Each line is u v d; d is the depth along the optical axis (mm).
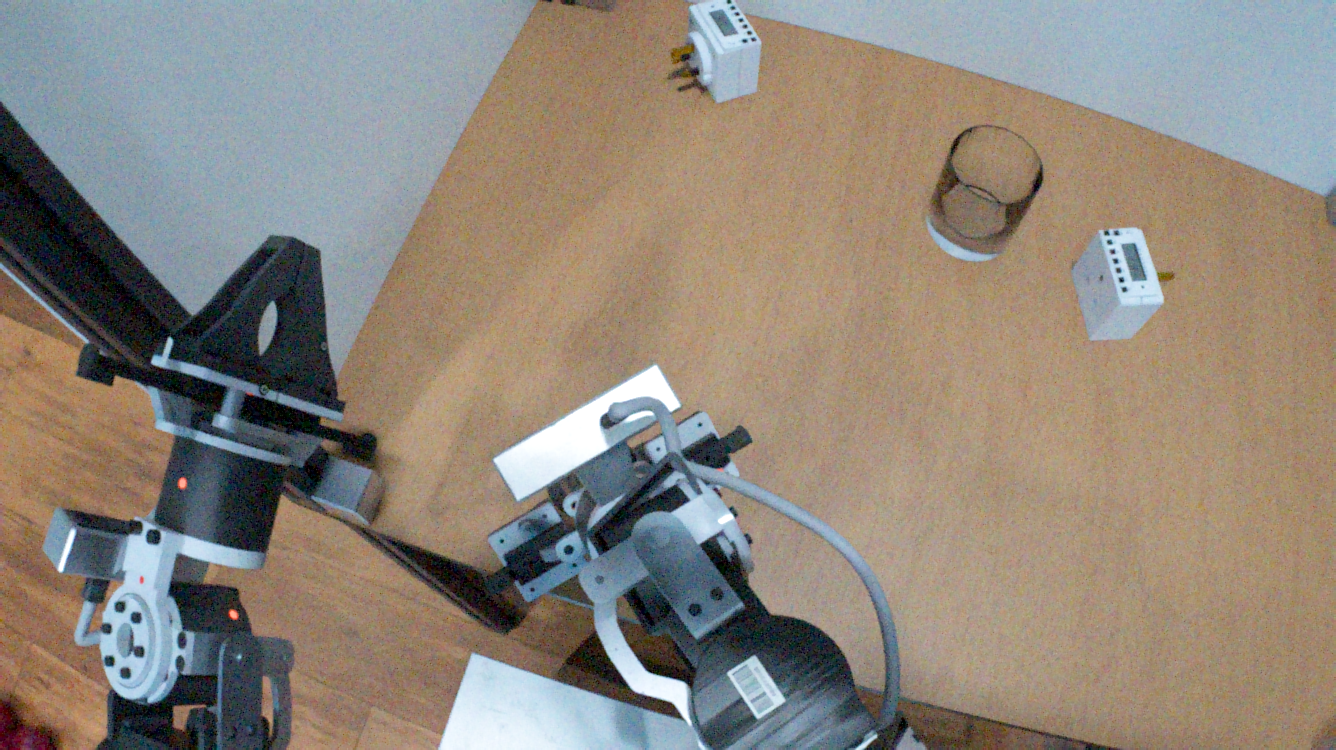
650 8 893
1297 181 810
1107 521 680
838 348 740
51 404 1517
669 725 868
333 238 661
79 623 396
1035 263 772
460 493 693
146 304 418
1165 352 738
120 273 391
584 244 779
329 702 1318
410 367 735
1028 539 675
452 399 723
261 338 602
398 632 1364
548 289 762
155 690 342
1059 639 644
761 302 756
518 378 730
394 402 722
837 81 853
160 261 472
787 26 882
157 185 449
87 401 1520
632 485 462
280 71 528
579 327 748
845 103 841
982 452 704
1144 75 778
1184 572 661
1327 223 797
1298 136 759
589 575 386
